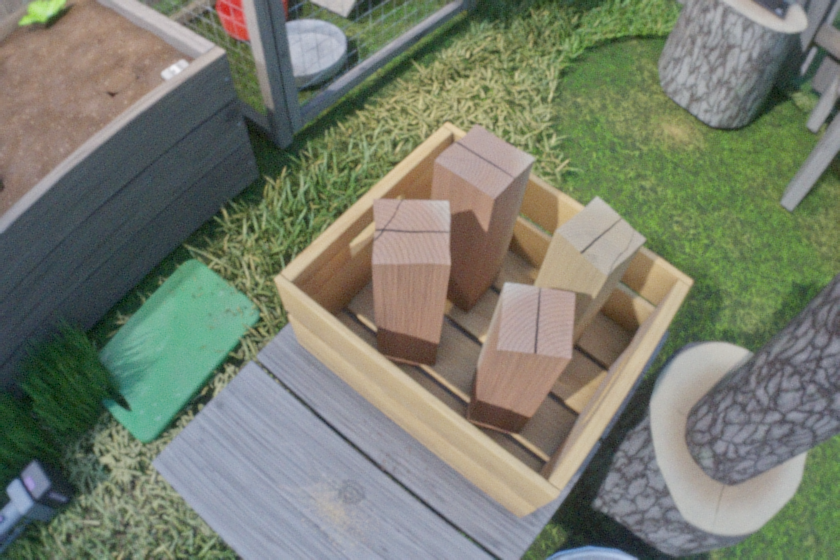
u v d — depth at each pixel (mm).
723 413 656
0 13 1288
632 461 831
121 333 1203
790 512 1087
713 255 1434
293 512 642
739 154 1632
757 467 642
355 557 619
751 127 1702
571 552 805
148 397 1134
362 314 764
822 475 1127
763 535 1064
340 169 1456
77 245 1063
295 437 688
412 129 1539
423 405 561
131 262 1238
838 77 1472
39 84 1121
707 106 1604
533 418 701
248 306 1251
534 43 1830
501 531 639
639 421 826
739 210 1517
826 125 1714
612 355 746
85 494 1069
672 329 1322
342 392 719
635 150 1606
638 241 535
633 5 2007
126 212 1138
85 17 1251
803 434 531
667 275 632
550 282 599
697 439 724
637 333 703
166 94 1043
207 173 1294
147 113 1031
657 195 1525
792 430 537
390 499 655
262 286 1342
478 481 642
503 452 521
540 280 614
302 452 679
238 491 650
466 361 736
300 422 697
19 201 903
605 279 517
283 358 739
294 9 1890
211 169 1299
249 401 707
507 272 804
